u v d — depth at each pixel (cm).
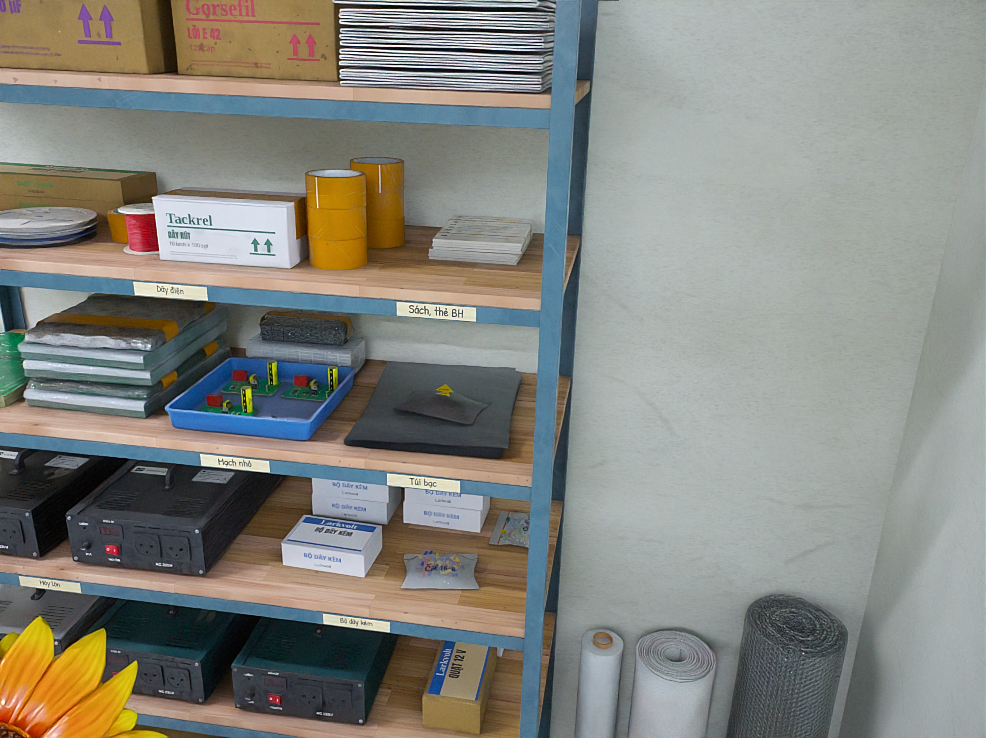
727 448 174.8
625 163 158.3
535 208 164.0
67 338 146.4
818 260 158.7
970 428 137.0
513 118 114.8
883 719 166.3
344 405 157.4
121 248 144.3
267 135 167.8
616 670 181.9
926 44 143.6
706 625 190.5
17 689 97.8
